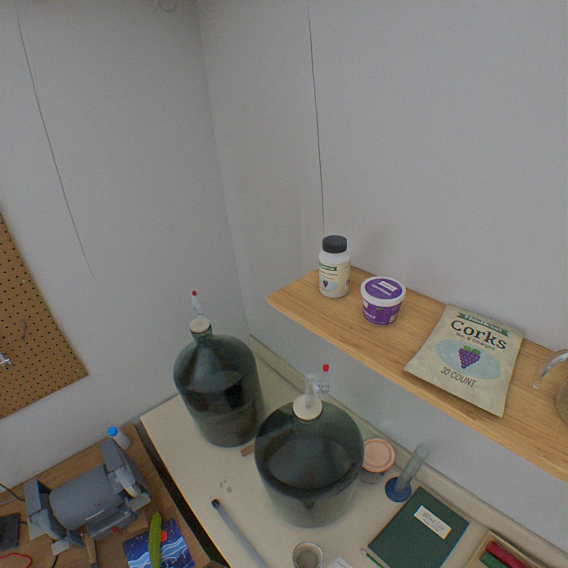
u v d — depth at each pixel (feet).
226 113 2.697
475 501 1.931
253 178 2.799
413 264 1.807
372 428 2.825
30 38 1.588
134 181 2.648
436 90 1.245
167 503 2.551
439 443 2.164
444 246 1.584
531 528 1.552
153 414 3.559
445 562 1.736
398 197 1.704
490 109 1.088
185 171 2.958
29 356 2.366
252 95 2.310
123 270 2.877
